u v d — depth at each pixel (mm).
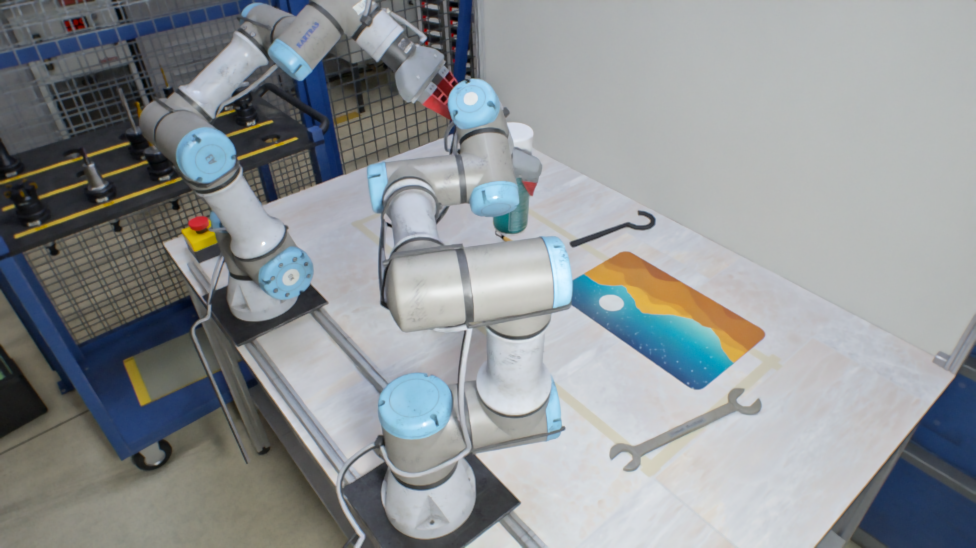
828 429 995
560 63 1541
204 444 1903
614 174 1554
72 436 1933
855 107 1046
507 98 1758
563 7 1459
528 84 1665
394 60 948
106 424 1619
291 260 1023
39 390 2083
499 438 770
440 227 1461
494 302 603
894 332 1154
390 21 935
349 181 1635
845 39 1014
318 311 1213
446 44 3579
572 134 1613
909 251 1073
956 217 994
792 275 1276
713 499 903
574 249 1384
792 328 1177
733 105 1222
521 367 694
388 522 856
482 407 764
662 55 1302
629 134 1462
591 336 1170
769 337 1159
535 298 610
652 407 1037
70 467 1844
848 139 1077
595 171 1603
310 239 1433
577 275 1313
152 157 1482
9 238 1334
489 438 767
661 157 1416
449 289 592
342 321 1215
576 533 867
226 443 1905
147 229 2829
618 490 918
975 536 1352
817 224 1187
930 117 965
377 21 923
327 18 901
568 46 1497
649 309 1222
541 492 918
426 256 608
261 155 1607
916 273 1079
